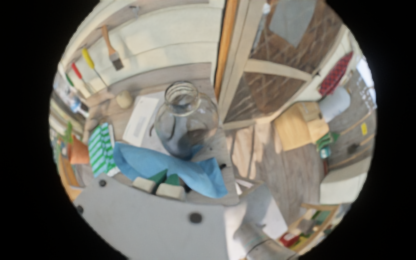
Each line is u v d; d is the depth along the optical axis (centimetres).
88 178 16.0
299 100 97.9
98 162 20.4
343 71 27.1
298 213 70.9
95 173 17.5
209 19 23.6
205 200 25.5
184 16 20.8
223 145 34.3
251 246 11.7
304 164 112.8
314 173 103.6
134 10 9.0
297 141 94.3
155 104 38.7
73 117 33.0
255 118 115.5
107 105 36.8
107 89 32.4
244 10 18.0
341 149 76.3
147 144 31.3
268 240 11.6
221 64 44.3
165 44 28.7
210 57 39.9
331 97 72.9
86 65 14.3
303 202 80.2
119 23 10.8
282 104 94.3
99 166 19.8
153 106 38.2
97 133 25.6
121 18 9.5
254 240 14.4
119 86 35.1
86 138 25.5
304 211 69.6
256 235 17.0
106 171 20.7
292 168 110.6
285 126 115.3
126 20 11.6
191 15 21.0
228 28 27.3
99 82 28.0
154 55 32.1
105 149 24.1
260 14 18.8
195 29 26.4
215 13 21.5
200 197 25.8
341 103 54.9
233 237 21.8
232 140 125.6
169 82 44.8
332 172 83.6
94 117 32.3
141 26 18.3
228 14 21.7
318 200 72.9
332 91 51.8
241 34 27.8
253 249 9.7
